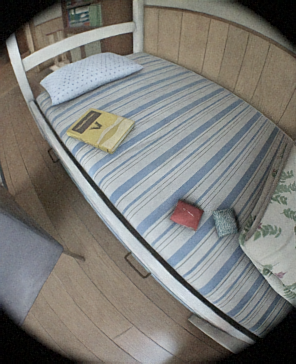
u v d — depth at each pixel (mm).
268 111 803
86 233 863
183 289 418
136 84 842
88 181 650
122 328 608
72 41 808
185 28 823
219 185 544
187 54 978
